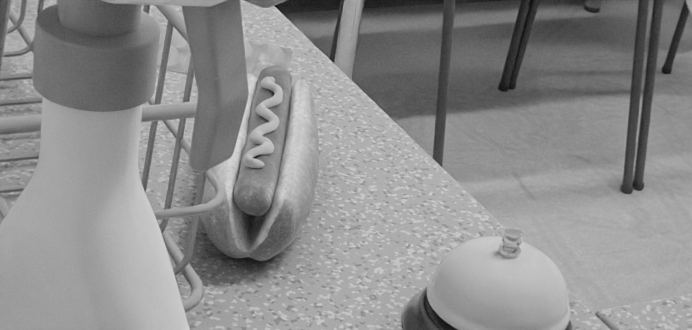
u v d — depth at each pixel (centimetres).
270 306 69.9
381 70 322.1
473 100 314.9
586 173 291.7
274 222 70.5
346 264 74.1
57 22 39.2
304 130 77.2
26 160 79.0
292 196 70.7
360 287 72.4
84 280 40.8
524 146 298.6
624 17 371.5
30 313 42.0
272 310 69.6
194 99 88.2
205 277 71.3
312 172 75.6
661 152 305.0
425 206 80.5
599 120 314.7
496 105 314.2
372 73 320.0
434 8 359.0
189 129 84.7
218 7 36.8
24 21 94.8
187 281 66.9
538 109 315.4
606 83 332.9
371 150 85.5
